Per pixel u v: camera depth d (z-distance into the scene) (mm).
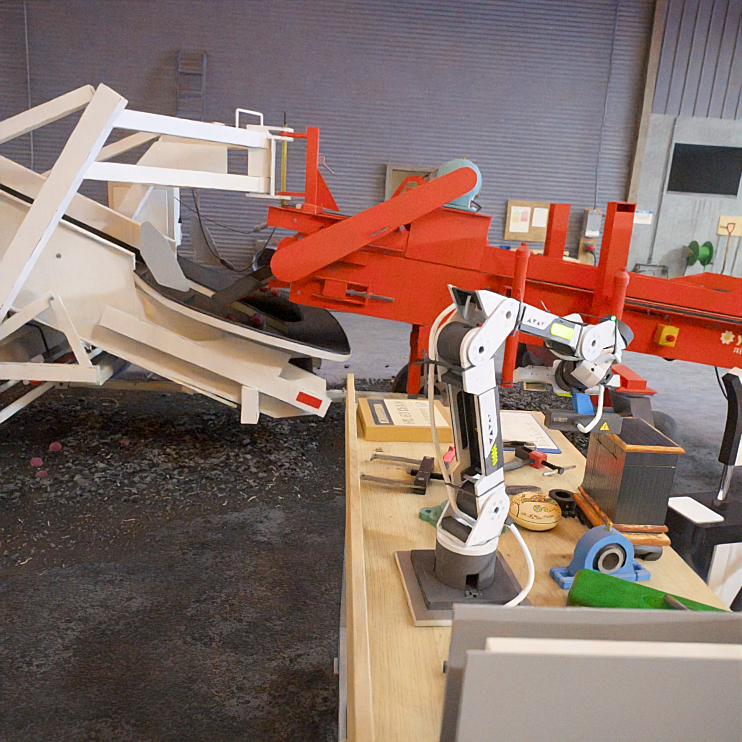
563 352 972
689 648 435
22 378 3009
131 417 4092
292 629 2227
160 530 2826
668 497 1068
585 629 462
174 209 4151
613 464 1089
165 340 3050
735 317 3356
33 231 2762
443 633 875
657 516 1077
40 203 2734
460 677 469
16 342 3416
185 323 3136
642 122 9692
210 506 3071
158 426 4004
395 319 3336
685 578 1053
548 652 411
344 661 1845
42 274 3012
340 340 3823
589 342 964
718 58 9688
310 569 2600
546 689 415
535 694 416
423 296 3306
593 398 3175
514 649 423
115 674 1966
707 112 9897
